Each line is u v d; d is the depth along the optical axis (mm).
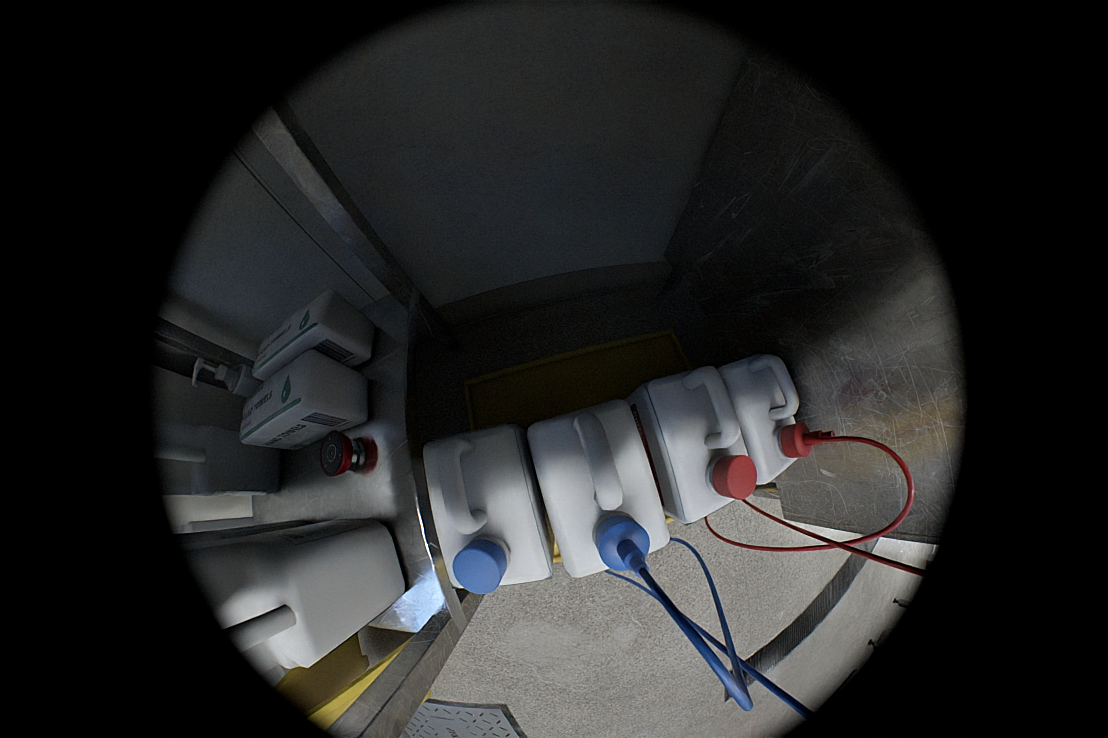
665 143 212
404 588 176
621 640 317
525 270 469
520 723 205
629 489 199
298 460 227
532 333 566
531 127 178
